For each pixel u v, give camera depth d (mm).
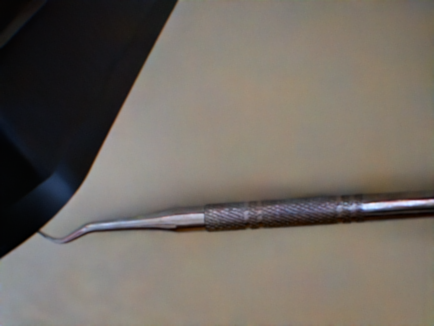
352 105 170
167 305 202
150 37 51
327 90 169
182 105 173
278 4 159
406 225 184
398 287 194
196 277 197
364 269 192
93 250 195
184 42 165
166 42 166
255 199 184
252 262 193
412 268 191
